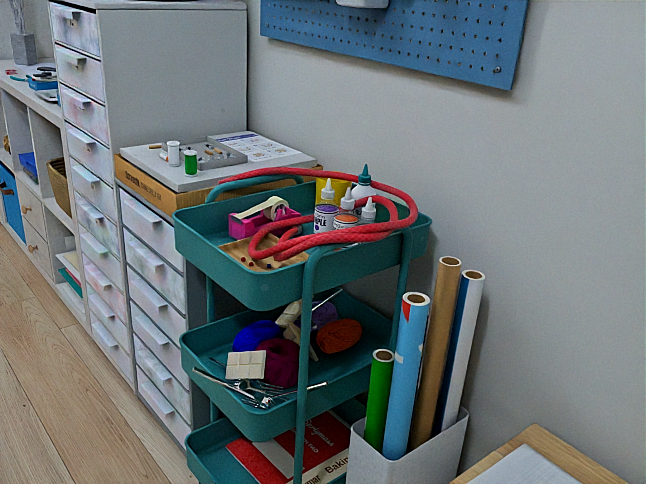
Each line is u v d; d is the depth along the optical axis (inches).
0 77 86.91
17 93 80.76
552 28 37.84
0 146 103.71
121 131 57.80
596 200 38.25
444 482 50.44
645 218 36.14
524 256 43.44
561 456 41.89
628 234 37.17
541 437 43.50
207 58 60.70
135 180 54.21
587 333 40.96
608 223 37.99
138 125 58.67
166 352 59.07
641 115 34.93
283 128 62.81
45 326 82.59
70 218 78.82
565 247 40.72
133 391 71.51
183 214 46.19
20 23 94.45
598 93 36.56
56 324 83.23
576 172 38.85
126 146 58.68
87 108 60.24
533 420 46.30
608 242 38.28
